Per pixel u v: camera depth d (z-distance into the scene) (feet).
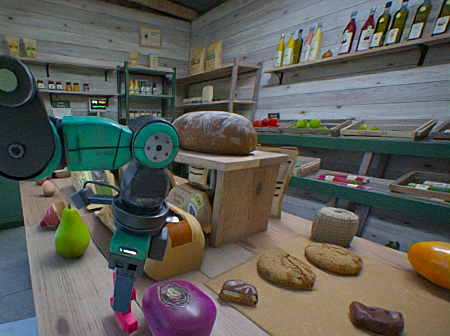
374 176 5.803
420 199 3.791
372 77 5.680
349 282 1.274
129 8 9.211
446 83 4.738
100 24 8.896
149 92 9.823
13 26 7.706
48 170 0.559
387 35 5.351
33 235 1.816
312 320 1.034
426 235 5.310
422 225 5.341
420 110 5.096
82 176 2.465
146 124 0.586
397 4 5.145
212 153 1.722
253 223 1.757
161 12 10.102
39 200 2.611
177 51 10.713
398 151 4.661
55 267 1.420
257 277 1.316
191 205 1.920
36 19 7.936
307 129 6.022
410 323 1.016
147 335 0.968
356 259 1.364
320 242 1.523
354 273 1.348
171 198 2.188
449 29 4.605
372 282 1.273
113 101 10.003
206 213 1.864
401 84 5.284
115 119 10.281
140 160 0.617
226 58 9.271
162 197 0.695
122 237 0.694
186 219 1.342
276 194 2.052
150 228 0.715
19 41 7.895
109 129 0.571
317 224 1.684
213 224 1.592
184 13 10.193
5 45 7.753
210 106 10.412
